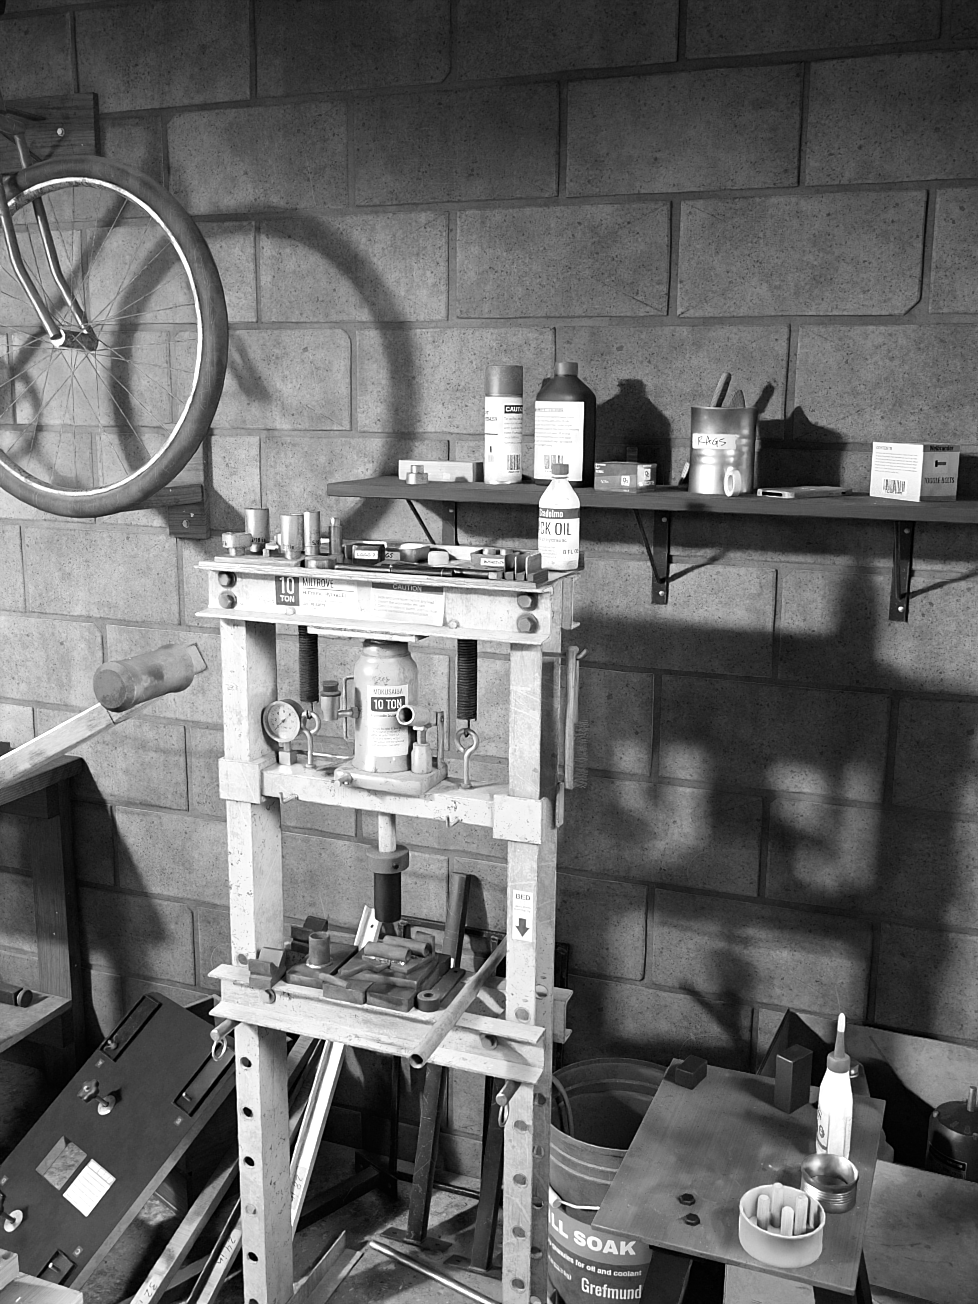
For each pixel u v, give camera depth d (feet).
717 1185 3.722
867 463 6.777
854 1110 4.121
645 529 7.295
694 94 6.755
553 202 7.157
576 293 7.188
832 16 6.436
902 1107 7.176
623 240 7.035
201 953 9.074
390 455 7.802
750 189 6.755
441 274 7.467
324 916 8.619
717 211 6.824
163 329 8.252
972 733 6.836
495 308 7.380
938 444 6.158
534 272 7.255
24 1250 7.344
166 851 9.018
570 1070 7.724
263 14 7.575
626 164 6.954
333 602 5.971
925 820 7.013
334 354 7.815
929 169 6.402
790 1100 4.083
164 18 7.820
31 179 7.117
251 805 6.388
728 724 7.328
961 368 6.520
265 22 7.580
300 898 8.665
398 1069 8.460
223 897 8.906
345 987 5.966
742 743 7.318
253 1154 6.803
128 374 8.396
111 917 9.322
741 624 7.191
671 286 7.002
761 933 7.487
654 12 6.751
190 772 8.831
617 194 7.009
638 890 7.727
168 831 8.978
